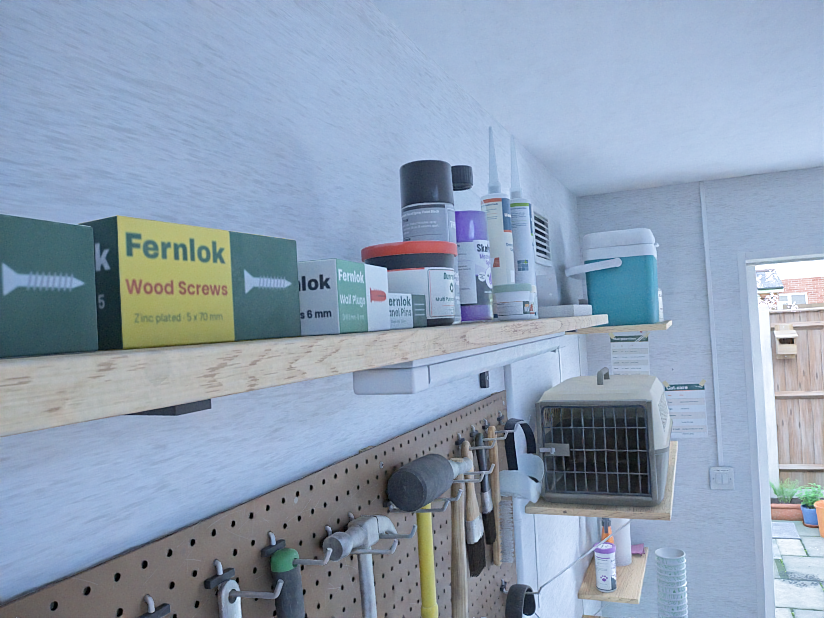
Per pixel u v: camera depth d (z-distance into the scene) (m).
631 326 1.914
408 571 0.886
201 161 0.592
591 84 1.355
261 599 0.588
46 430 0.431
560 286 2.195
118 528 0.479
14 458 0.408
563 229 2.325
